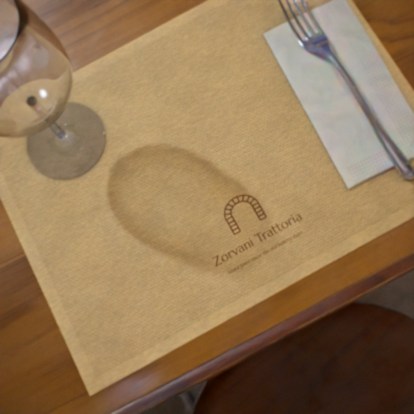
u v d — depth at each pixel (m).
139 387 0.539
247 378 0.815
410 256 0.544
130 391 0.539
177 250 0.563
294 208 0.562
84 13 0.629
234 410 0.808
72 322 0.557
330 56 0.571
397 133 0.566
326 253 0.550
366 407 0.797
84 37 0.622
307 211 0.561
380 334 0.812
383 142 0.558
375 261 0.545
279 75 0.594
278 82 0.592
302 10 0.607
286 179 0.569
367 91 0.578
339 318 0.820
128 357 0.545
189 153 0.584
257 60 0.599
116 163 0.588
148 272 0.561
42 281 0.568
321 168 0.569
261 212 0.564
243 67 0.599
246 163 0.576
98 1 0.630
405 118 0.568
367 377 0.804
